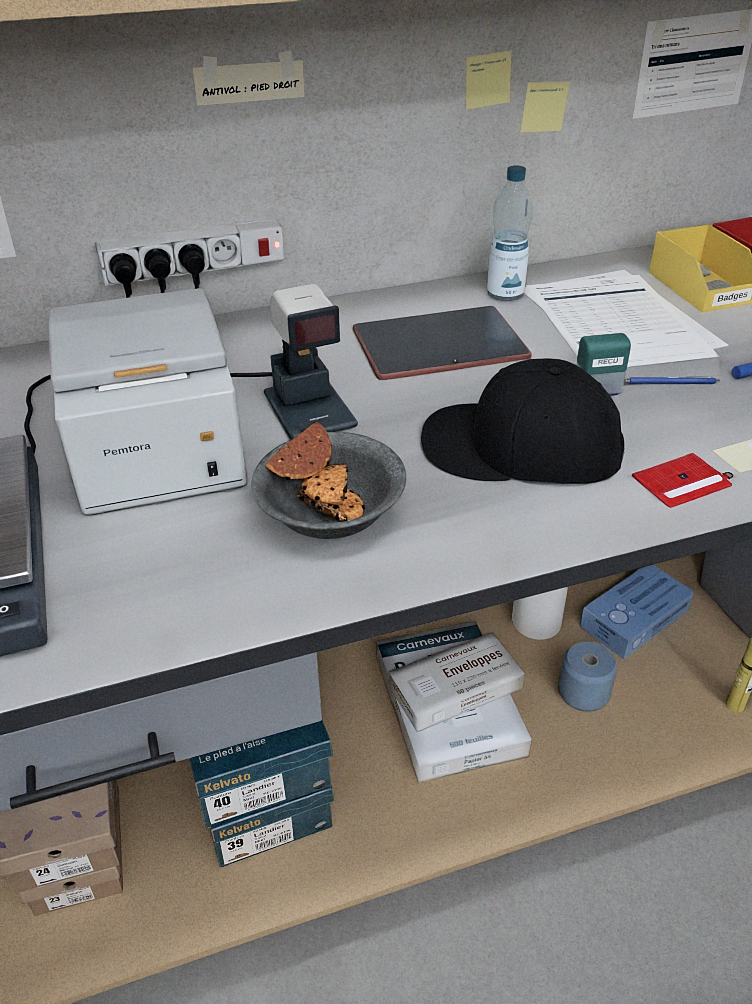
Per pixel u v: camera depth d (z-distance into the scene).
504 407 1.079
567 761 1.597
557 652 1.799
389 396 1.264
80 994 1.301
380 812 1.521
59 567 0.991
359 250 1.492
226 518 1.054
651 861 1.656
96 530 1.040
